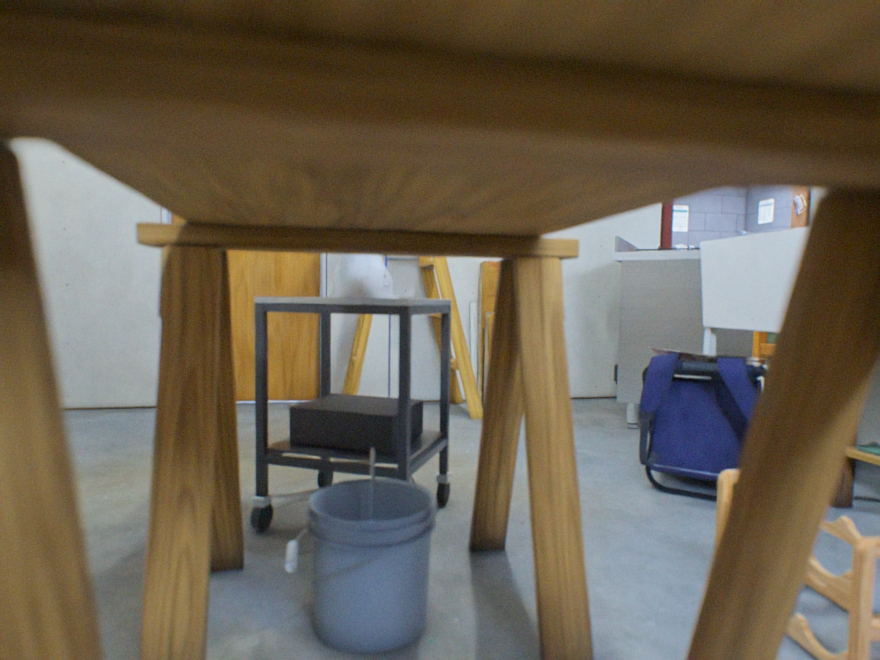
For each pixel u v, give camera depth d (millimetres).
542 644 958
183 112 262
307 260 3297
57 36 247
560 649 957
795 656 1018
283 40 265
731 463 1785
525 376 1045
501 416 1294
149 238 968
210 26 260
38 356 352
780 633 570
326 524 1000
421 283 3361
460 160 344
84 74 250
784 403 473
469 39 269
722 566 533
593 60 290
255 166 540
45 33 246
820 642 1062
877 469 2179
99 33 250
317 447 1518
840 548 1470
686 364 1807
